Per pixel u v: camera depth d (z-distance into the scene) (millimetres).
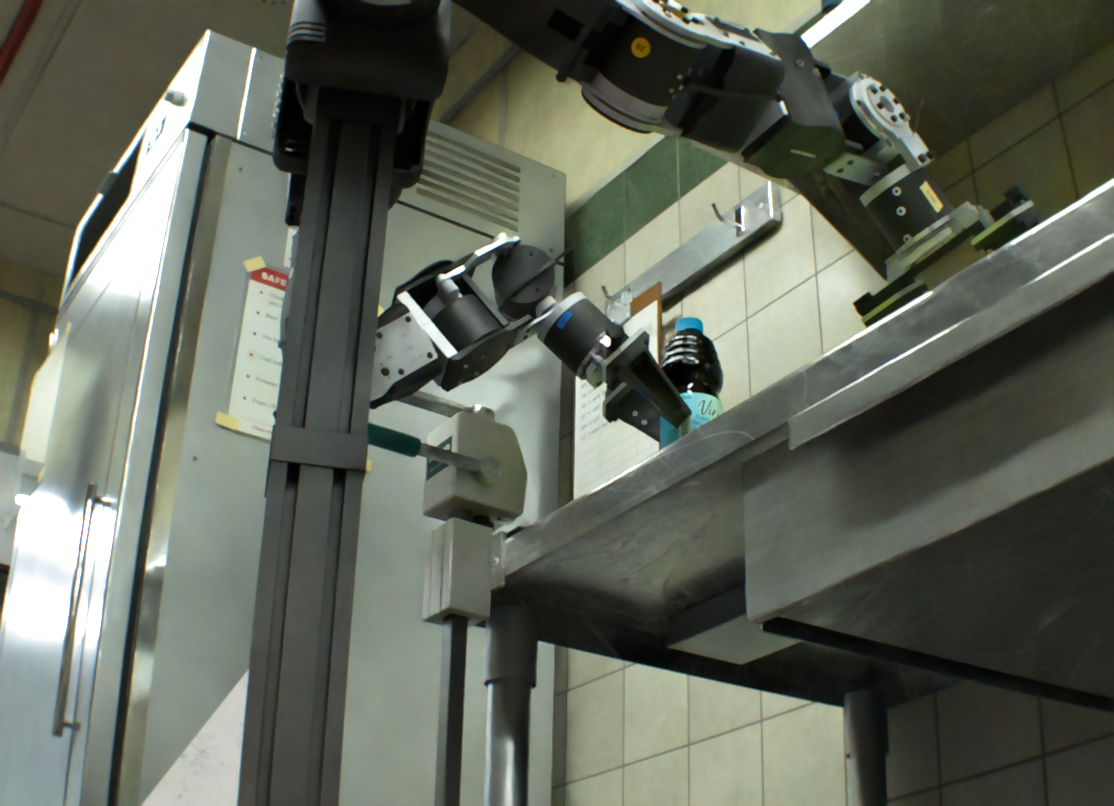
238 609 1974
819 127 1024
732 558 1364
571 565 1386
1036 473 839
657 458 1162
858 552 952
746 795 1841
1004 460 864
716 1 2475
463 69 3358
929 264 1108
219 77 2308
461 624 1307
